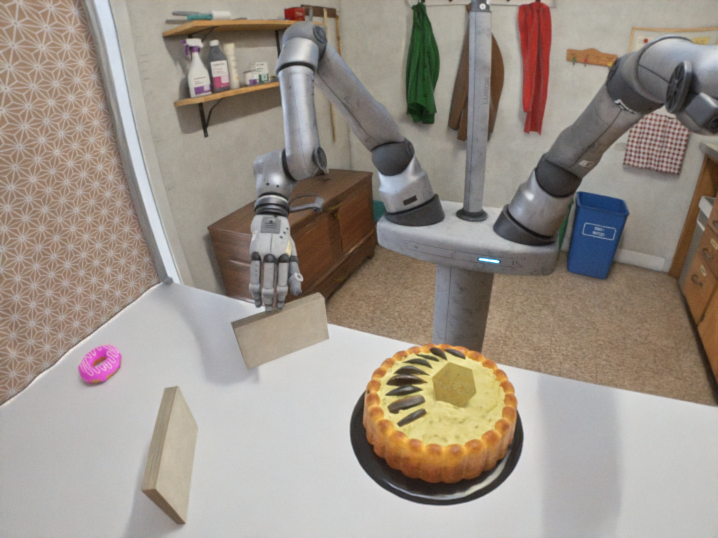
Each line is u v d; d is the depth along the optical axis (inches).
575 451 19.96
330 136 100.80
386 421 20.22
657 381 56.69
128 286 34.99
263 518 17.82
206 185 66.79
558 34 70.86
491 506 17.83
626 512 16.17
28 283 24.89
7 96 20.74
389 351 28.58
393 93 96.66
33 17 21.11
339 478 19.91
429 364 23.70
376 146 36.78
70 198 27.20
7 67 20.43
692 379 55.68
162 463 16.38
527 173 92.11
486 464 19.28
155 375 27.01
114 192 31.58
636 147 73.05
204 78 53.99
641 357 62.07
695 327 67.09
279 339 27.57
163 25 48.27
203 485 19.37
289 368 27.49
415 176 37.24
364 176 84.91
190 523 17.28
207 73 54.41
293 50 25.43
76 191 27.66
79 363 28.03
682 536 14.64
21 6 20.52
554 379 24.97
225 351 29.27
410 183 37.06
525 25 70.88
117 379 26.55
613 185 82.93
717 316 53.73
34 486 18.17
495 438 18.69
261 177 26.24
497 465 19.89
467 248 35.24
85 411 23.58
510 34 75.78
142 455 20.83
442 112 93.77
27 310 24.95
